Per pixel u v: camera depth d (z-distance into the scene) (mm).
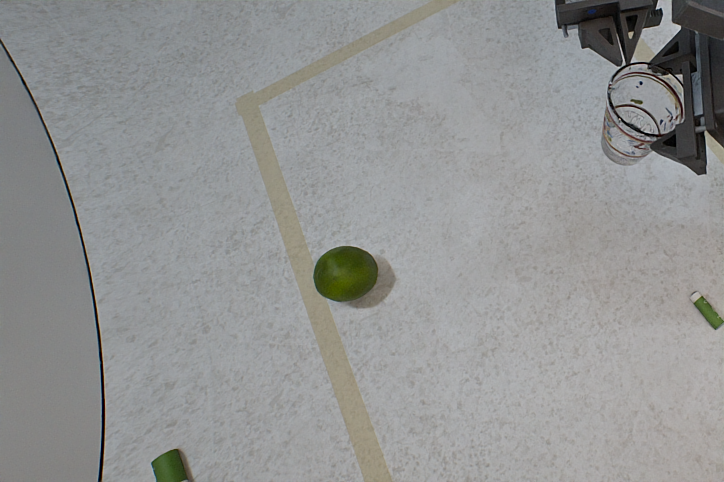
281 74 873
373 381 661
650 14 524
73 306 717
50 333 686
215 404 666
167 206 787
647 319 666
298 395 661
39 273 717
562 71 831
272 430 647
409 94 836
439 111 818
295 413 653
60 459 637
